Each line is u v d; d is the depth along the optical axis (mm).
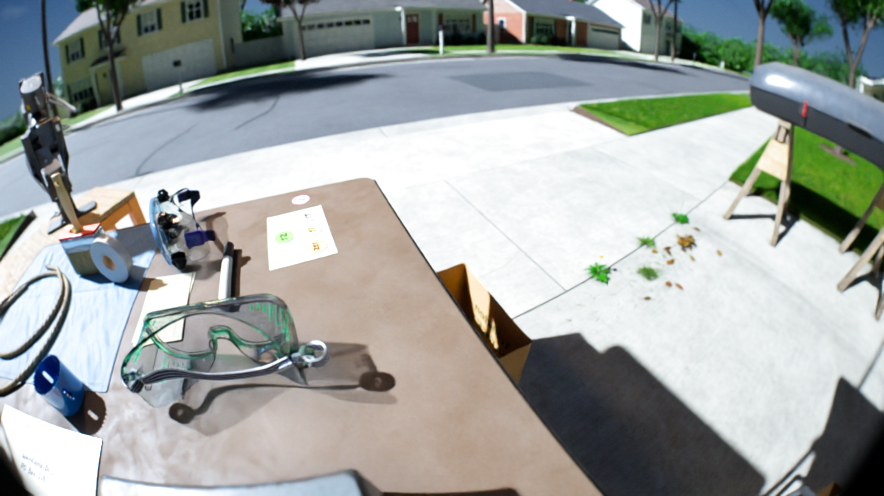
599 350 924
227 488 82
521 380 864
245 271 362
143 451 117
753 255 1178
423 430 196
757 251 1196
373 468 163
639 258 1343
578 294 1191
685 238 1396
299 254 400
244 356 246
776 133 1121
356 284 353
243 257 388
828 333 534
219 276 348
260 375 217
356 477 105
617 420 666
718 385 643
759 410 472
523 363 625
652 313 1027
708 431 510
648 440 570
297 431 185
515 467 161
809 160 2176
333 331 289
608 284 1219
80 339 188
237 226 458
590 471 537
